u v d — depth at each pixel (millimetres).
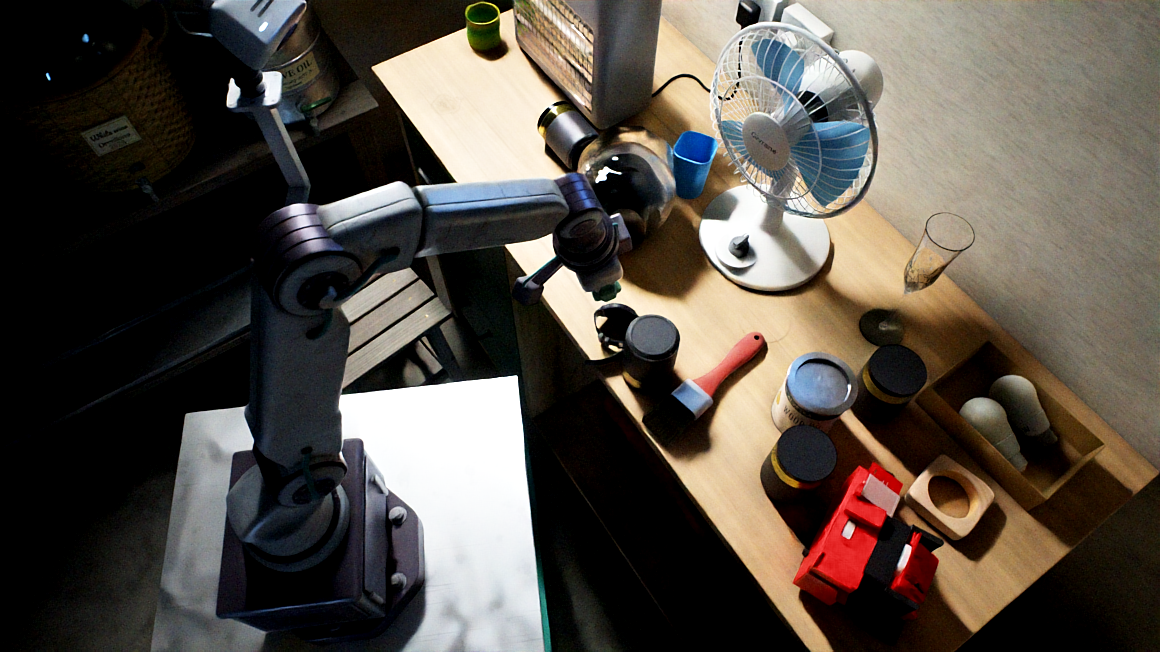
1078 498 962
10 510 1846
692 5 1360
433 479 1113
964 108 972
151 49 1438
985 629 1532
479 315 1785
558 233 664
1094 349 980
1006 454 959
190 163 1606
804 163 892
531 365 1625
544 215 620
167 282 1844
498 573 1043
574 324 1096
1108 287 919
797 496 920
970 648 1371
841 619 887
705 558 1688
